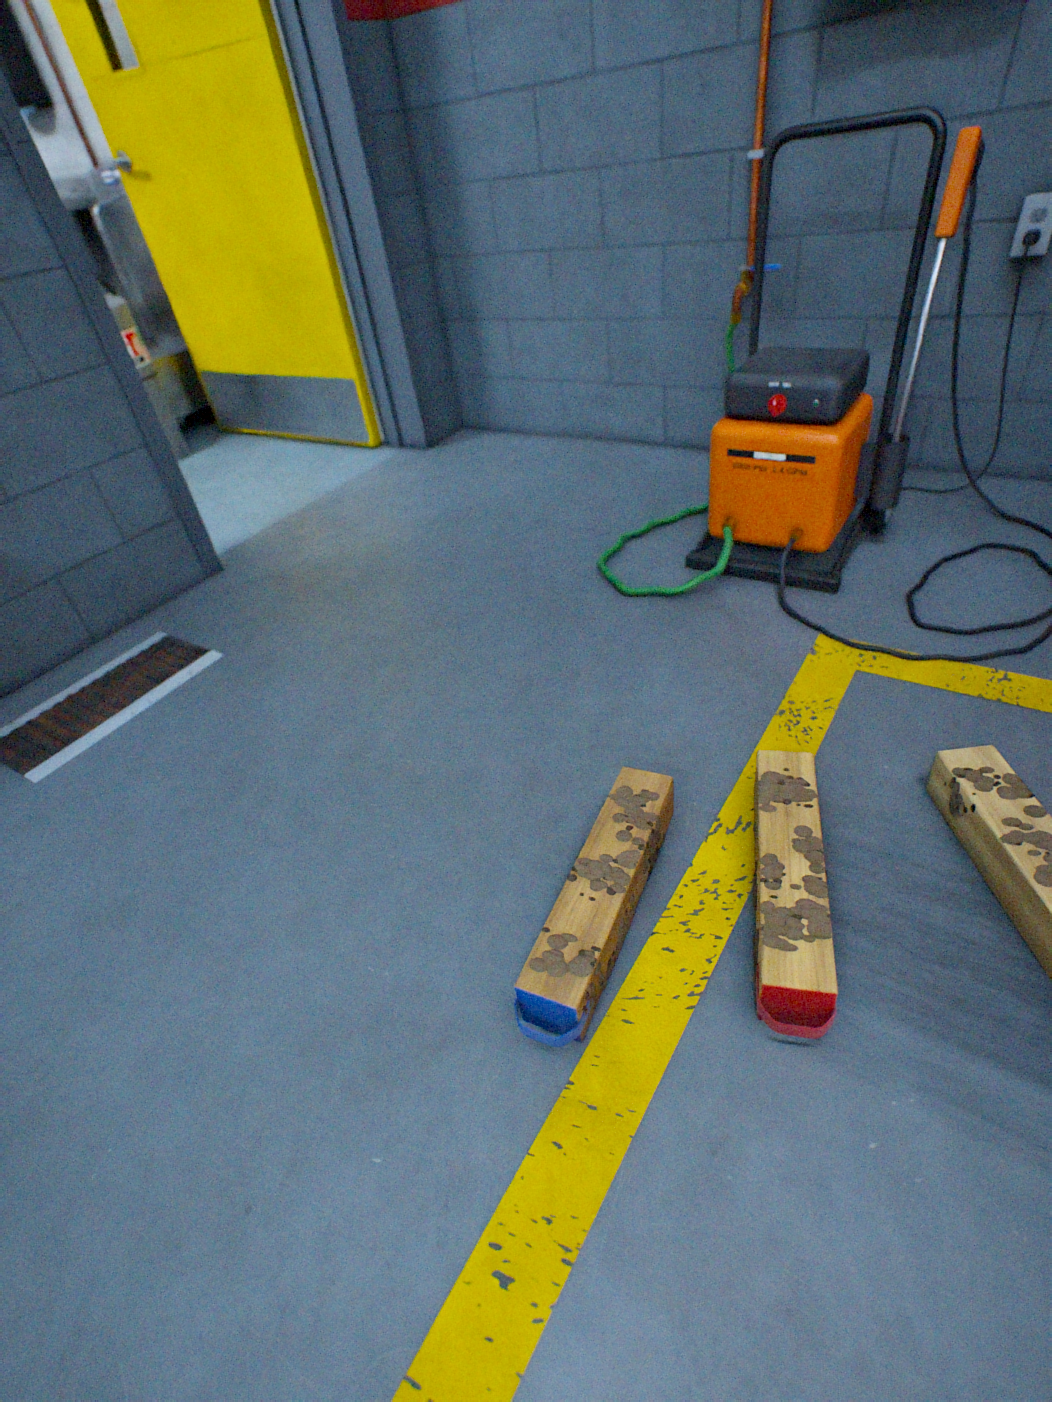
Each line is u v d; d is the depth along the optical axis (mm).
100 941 1196
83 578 1910
